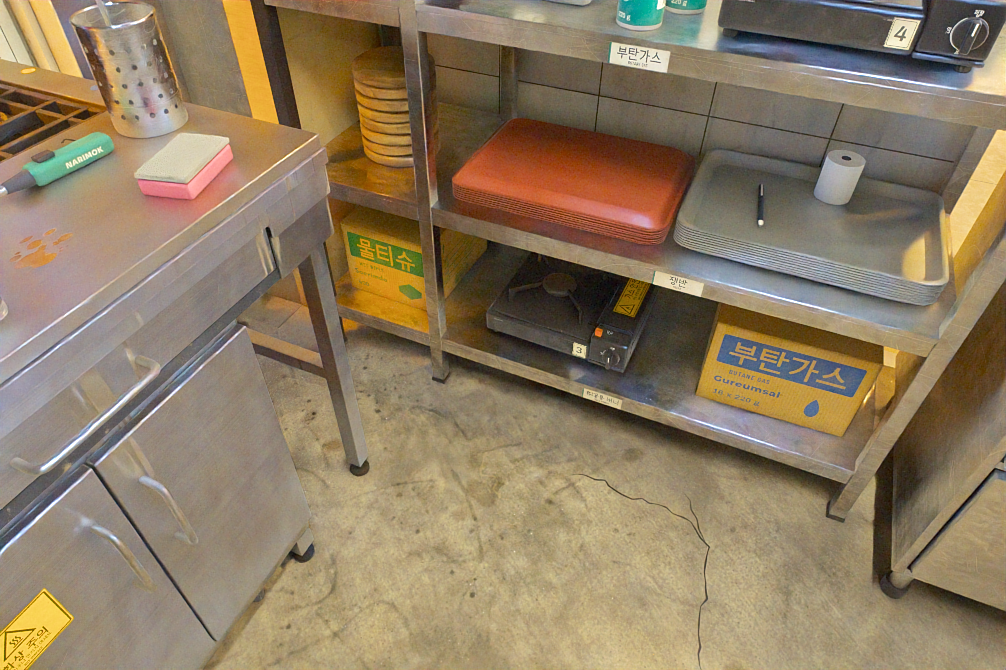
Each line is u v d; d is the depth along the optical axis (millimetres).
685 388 1453
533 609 1256
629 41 960
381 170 1425
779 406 1366
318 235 1026
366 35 1610
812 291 1134
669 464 1500
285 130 954
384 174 1413
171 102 930
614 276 1593
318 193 987
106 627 832
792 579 1302
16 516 691
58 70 1317
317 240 1027
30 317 659
